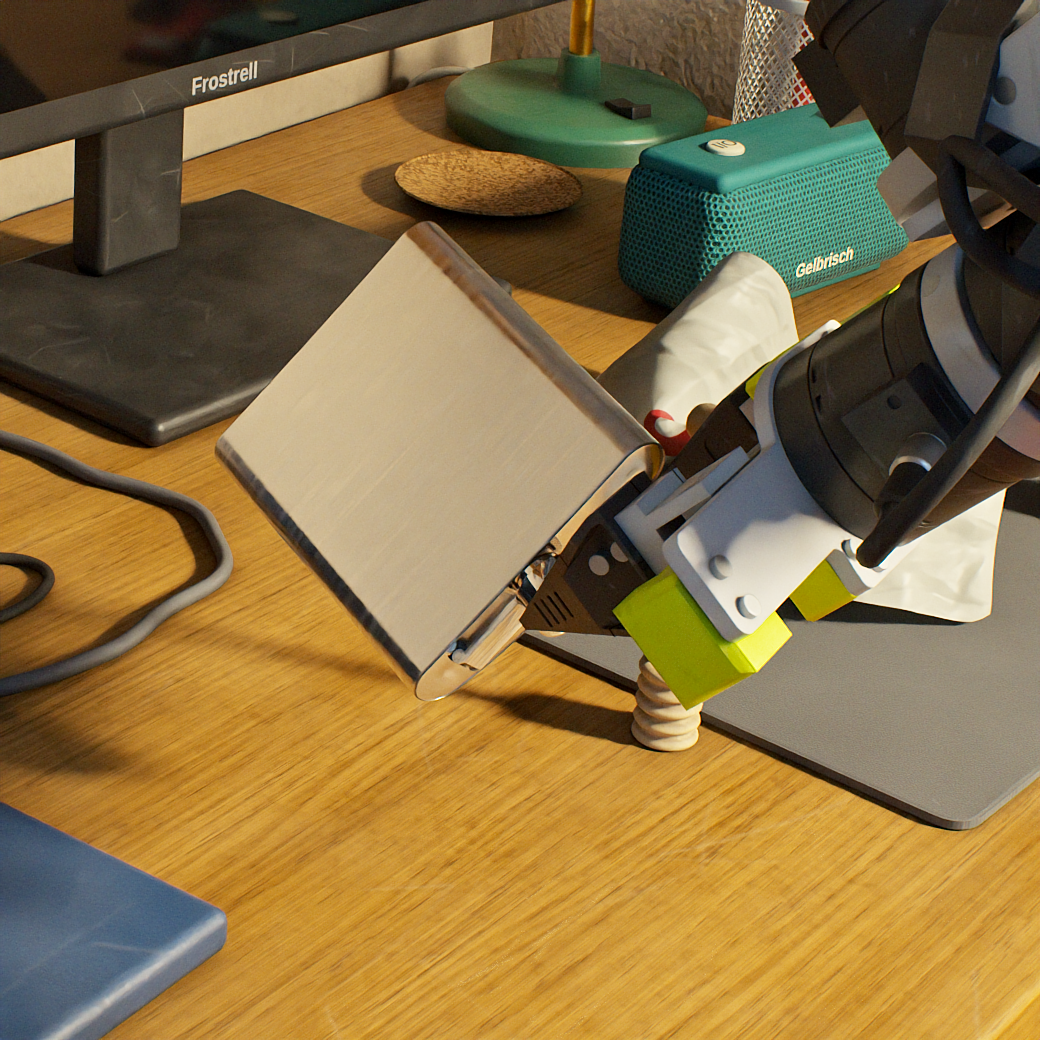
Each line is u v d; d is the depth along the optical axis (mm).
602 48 1422
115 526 896
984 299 580
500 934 689
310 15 1053
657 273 1084
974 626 851
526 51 1455
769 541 600
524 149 1277
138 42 981
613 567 639
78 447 953
